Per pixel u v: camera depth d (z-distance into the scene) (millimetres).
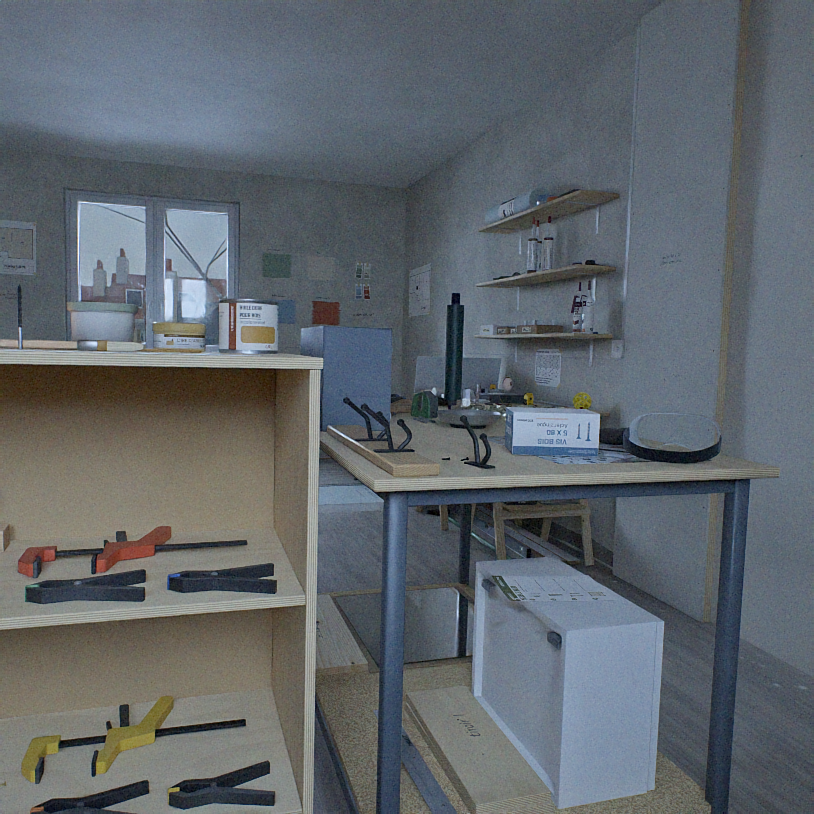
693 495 2802
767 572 2507
